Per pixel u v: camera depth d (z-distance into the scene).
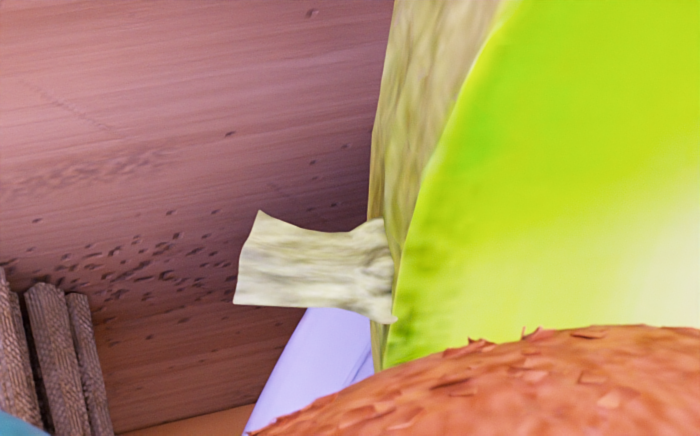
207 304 0.261
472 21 0.113
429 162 0.117
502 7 0.108
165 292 0.251
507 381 0.079
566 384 0.078
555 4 0.108
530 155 0.117
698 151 0.120
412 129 0.122
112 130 0.205
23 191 0.211
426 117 0.118
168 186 0.223
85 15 0.182
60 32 0.183
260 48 0.201
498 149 0.117
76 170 0.211
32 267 0.230
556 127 0.116
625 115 0.116
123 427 0.295
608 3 0.108
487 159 0.117
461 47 0.114
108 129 0.205
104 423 0.232
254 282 0.128
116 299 0.248
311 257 0.127
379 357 0.137
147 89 0.200
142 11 0.185
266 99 0.212
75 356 0.233
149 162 0.215
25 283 0.233
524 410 0.076
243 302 0.128
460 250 0.124
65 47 0.186
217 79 0.203
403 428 0.077
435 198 0.119
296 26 0.199
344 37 0.205
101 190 0.218
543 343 0.084
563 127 0.116
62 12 0.180
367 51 0.210
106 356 0.265
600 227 0.124
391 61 0.133
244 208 0.236
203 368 0.283
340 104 0.219
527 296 0.129
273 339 0.282
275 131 0.220
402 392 0.081
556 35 0.110
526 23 0.108
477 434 0.075
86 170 0.212
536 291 0.129
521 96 0.113
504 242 0.124
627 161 0.120
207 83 0.203
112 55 0.191
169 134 0.211
